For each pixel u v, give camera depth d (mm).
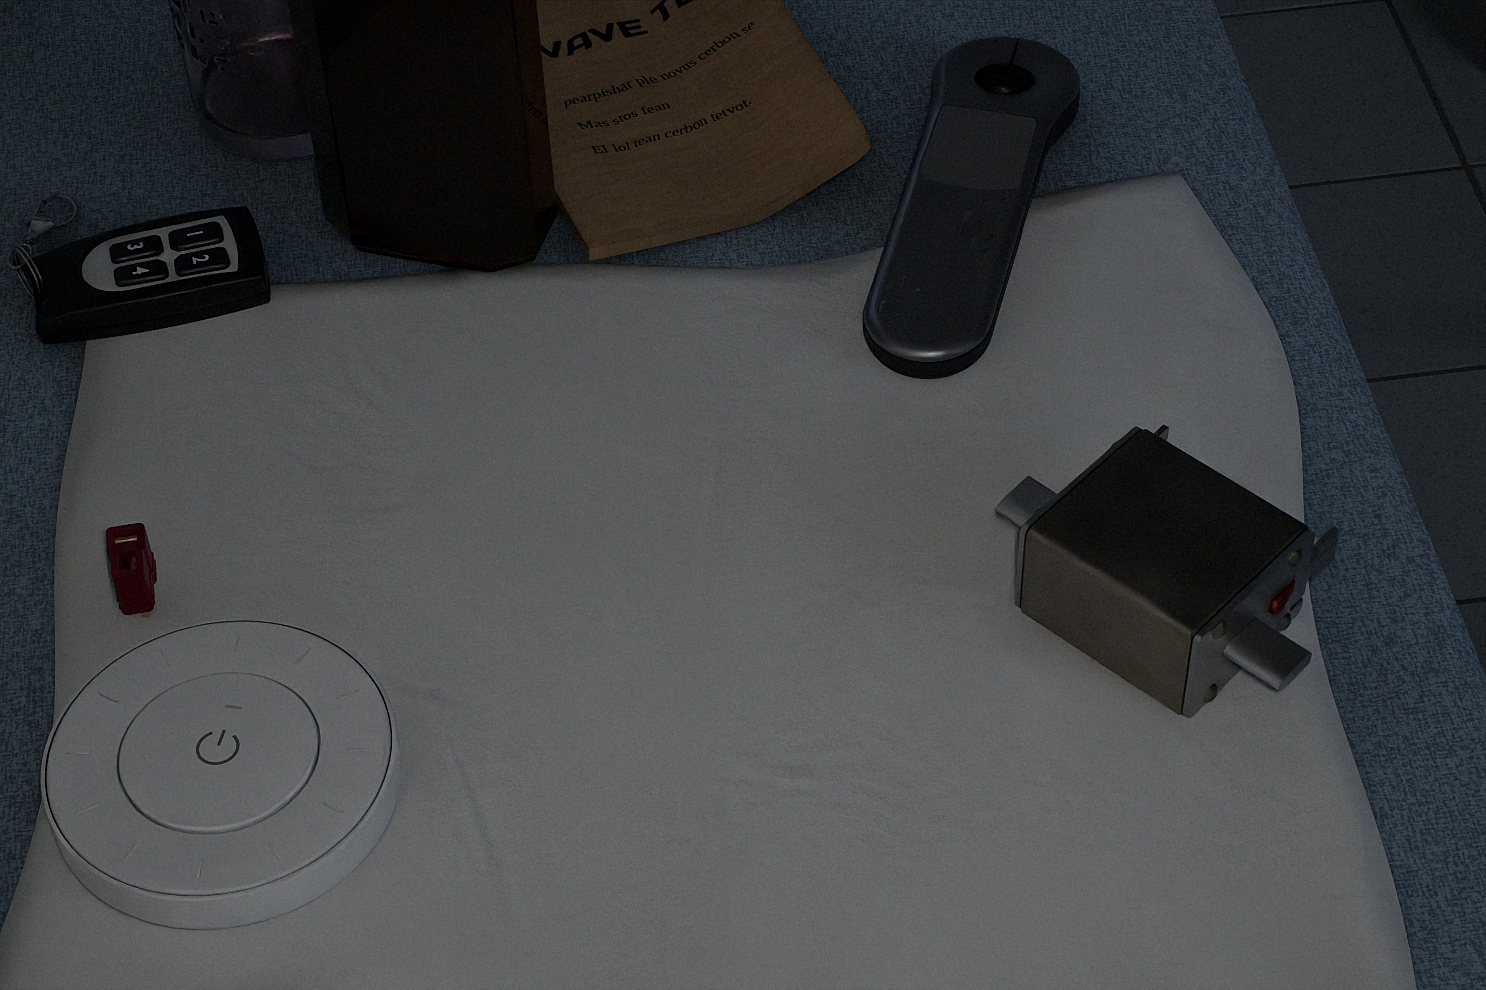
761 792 642
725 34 806
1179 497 658
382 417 724
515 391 729
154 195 785
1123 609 643
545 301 750
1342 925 614
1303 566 658
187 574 690
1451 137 2125
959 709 657
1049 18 826
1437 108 2148
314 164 792
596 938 617
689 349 737
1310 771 642
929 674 664
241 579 688
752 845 633
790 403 724
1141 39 819
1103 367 729
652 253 764
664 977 610
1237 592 640
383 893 627
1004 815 636
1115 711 655
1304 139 2125
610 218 764
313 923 622
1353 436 712
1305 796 637
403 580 687
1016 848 630
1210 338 735
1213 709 654
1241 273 751
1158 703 656
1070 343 735
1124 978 607
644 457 713
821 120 775
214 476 711
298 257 766
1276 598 654
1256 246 760
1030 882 624
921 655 668
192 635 657
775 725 655
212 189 786
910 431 716
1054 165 783
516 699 662
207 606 683
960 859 629
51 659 675
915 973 609
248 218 760
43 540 700
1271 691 657
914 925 618
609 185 773
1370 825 631
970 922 618
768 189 770
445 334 743
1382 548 687
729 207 768
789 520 697
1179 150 786
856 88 807
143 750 634
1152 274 751
